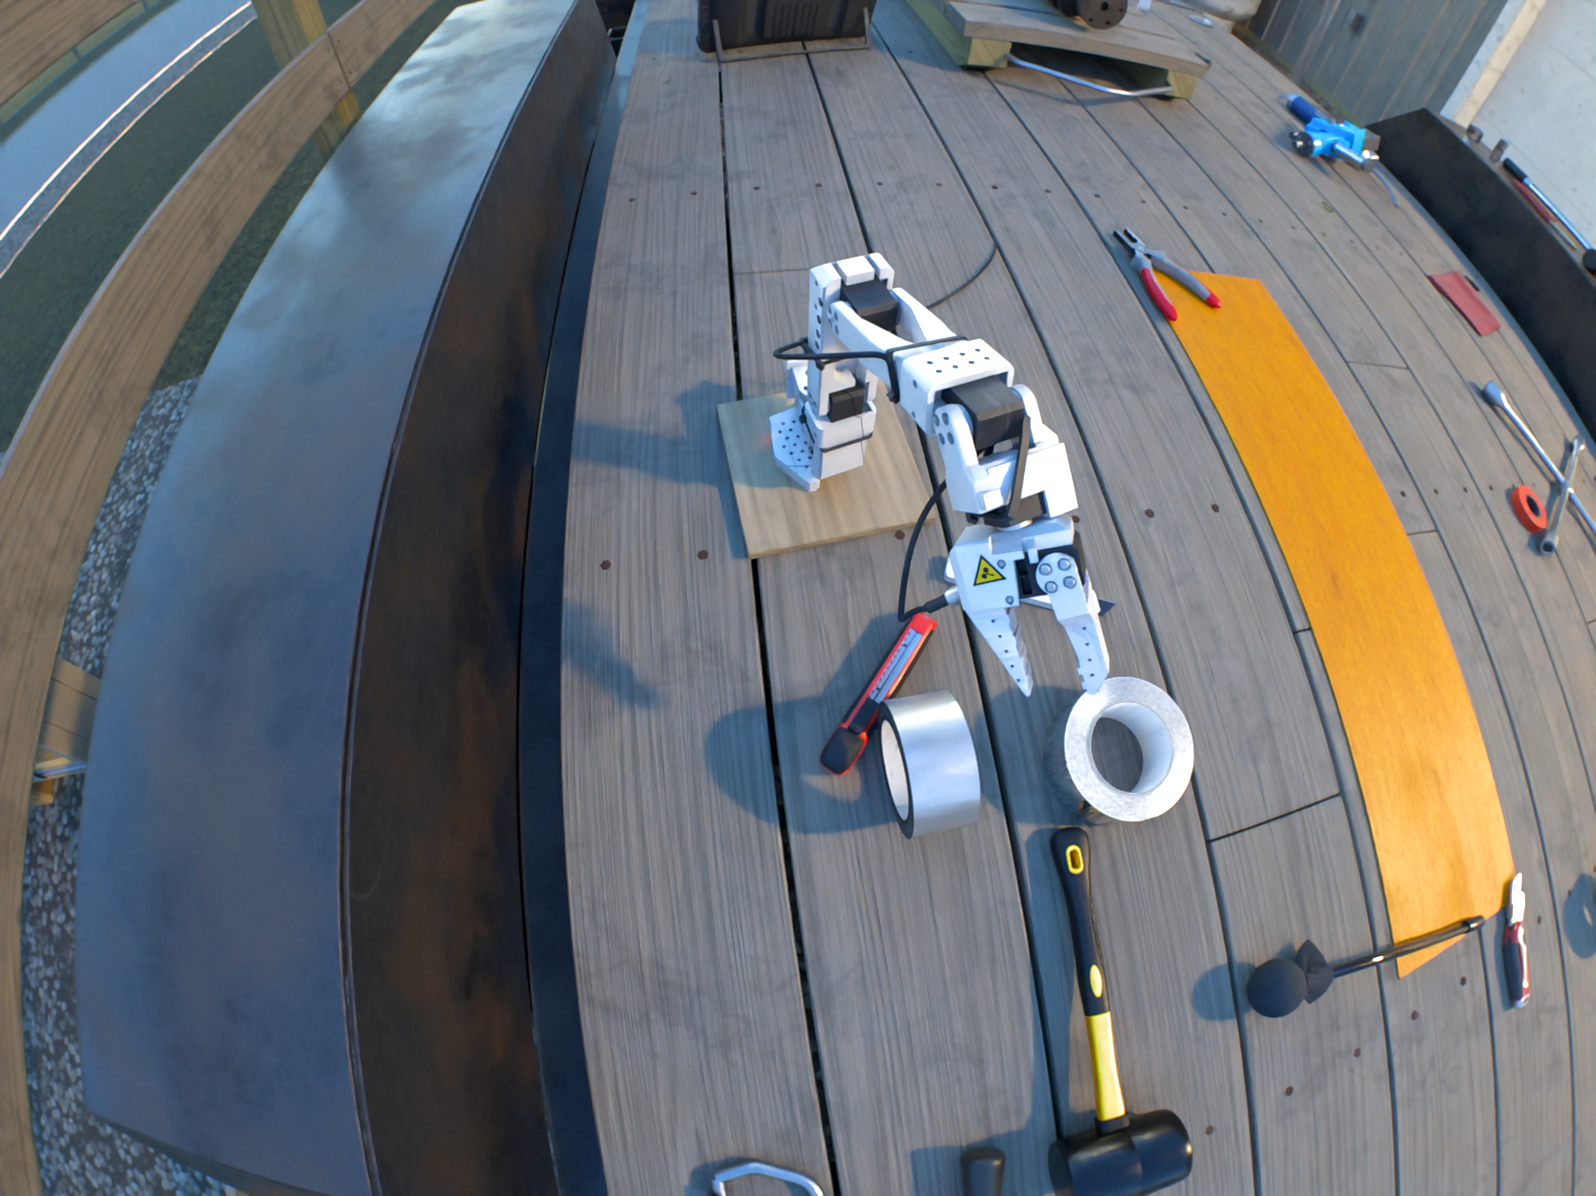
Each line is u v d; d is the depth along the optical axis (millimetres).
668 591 590
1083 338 767
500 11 797
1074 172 962
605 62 1067
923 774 428
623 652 562
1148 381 743
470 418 515
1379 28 2313
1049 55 1240
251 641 318
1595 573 684
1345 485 697
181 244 544
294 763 290
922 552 620
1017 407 315
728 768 524
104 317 435
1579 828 495
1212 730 555
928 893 487
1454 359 871
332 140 927
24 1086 193
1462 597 639
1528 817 507
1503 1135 334
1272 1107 394
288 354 423
